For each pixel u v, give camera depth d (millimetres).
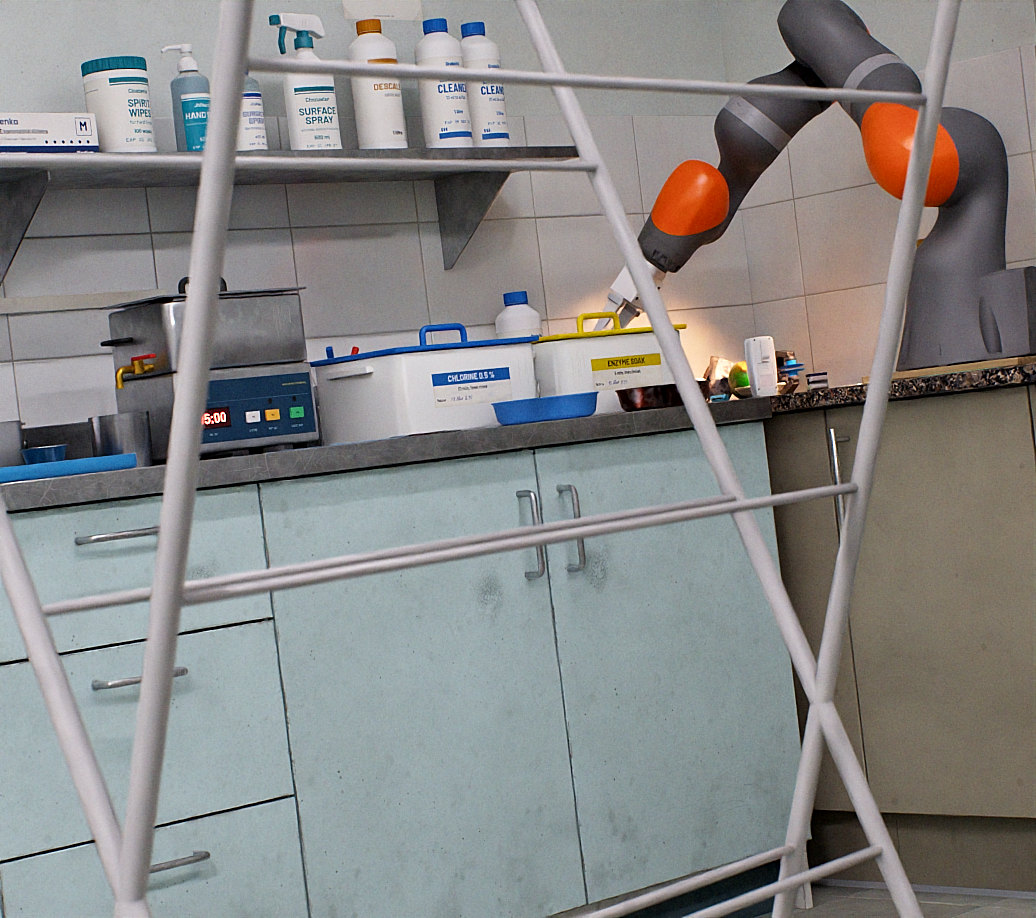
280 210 4535
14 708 3409
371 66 1179
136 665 3543
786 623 1665
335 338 4599
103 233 4282
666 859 4210
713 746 4303
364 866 3787
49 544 3463
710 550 4331
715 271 5283
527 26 1759
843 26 4555
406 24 4770
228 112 1108
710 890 4372
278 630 3711
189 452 1143
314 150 4272
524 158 4596
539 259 4950
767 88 1430
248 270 4478
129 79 4126
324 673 3762
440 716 3906
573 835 4074
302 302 4554
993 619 4241
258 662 3683
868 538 4422
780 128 4655
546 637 4064
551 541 1381
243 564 3677
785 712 4429
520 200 4927
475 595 3970
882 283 5094
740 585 4375
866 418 1612
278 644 3710
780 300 5297
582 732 4103
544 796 4038
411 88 4768
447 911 3888
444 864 3891
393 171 4552
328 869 3742
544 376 4340
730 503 1514
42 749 3434
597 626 4141
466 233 4729
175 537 1152
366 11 4707
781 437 4548
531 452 4070
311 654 3748
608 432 4157
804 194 5220
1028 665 4197
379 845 3809
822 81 4677
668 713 4237
